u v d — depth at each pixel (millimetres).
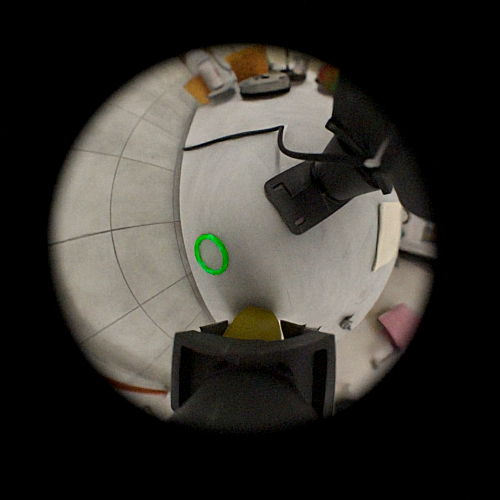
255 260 124
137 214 83
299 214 83
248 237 120
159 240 136
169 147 99
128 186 51
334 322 85
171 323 110
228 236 130
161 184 122
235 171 104
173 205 167
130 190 57
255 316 111
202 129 94
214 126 85
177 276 172
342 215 66
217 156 105
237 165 101
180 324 131
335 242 78
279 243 108
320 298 97
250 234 118
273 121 55
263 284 128
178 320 132
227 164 105
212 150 105
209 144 103
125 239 63
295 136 57
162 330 79
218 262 147
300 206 80
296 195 79
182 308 158
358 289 59
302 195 76
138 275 80
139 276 82
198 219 143
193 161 122
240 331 80
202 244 152
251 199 107
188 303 182
